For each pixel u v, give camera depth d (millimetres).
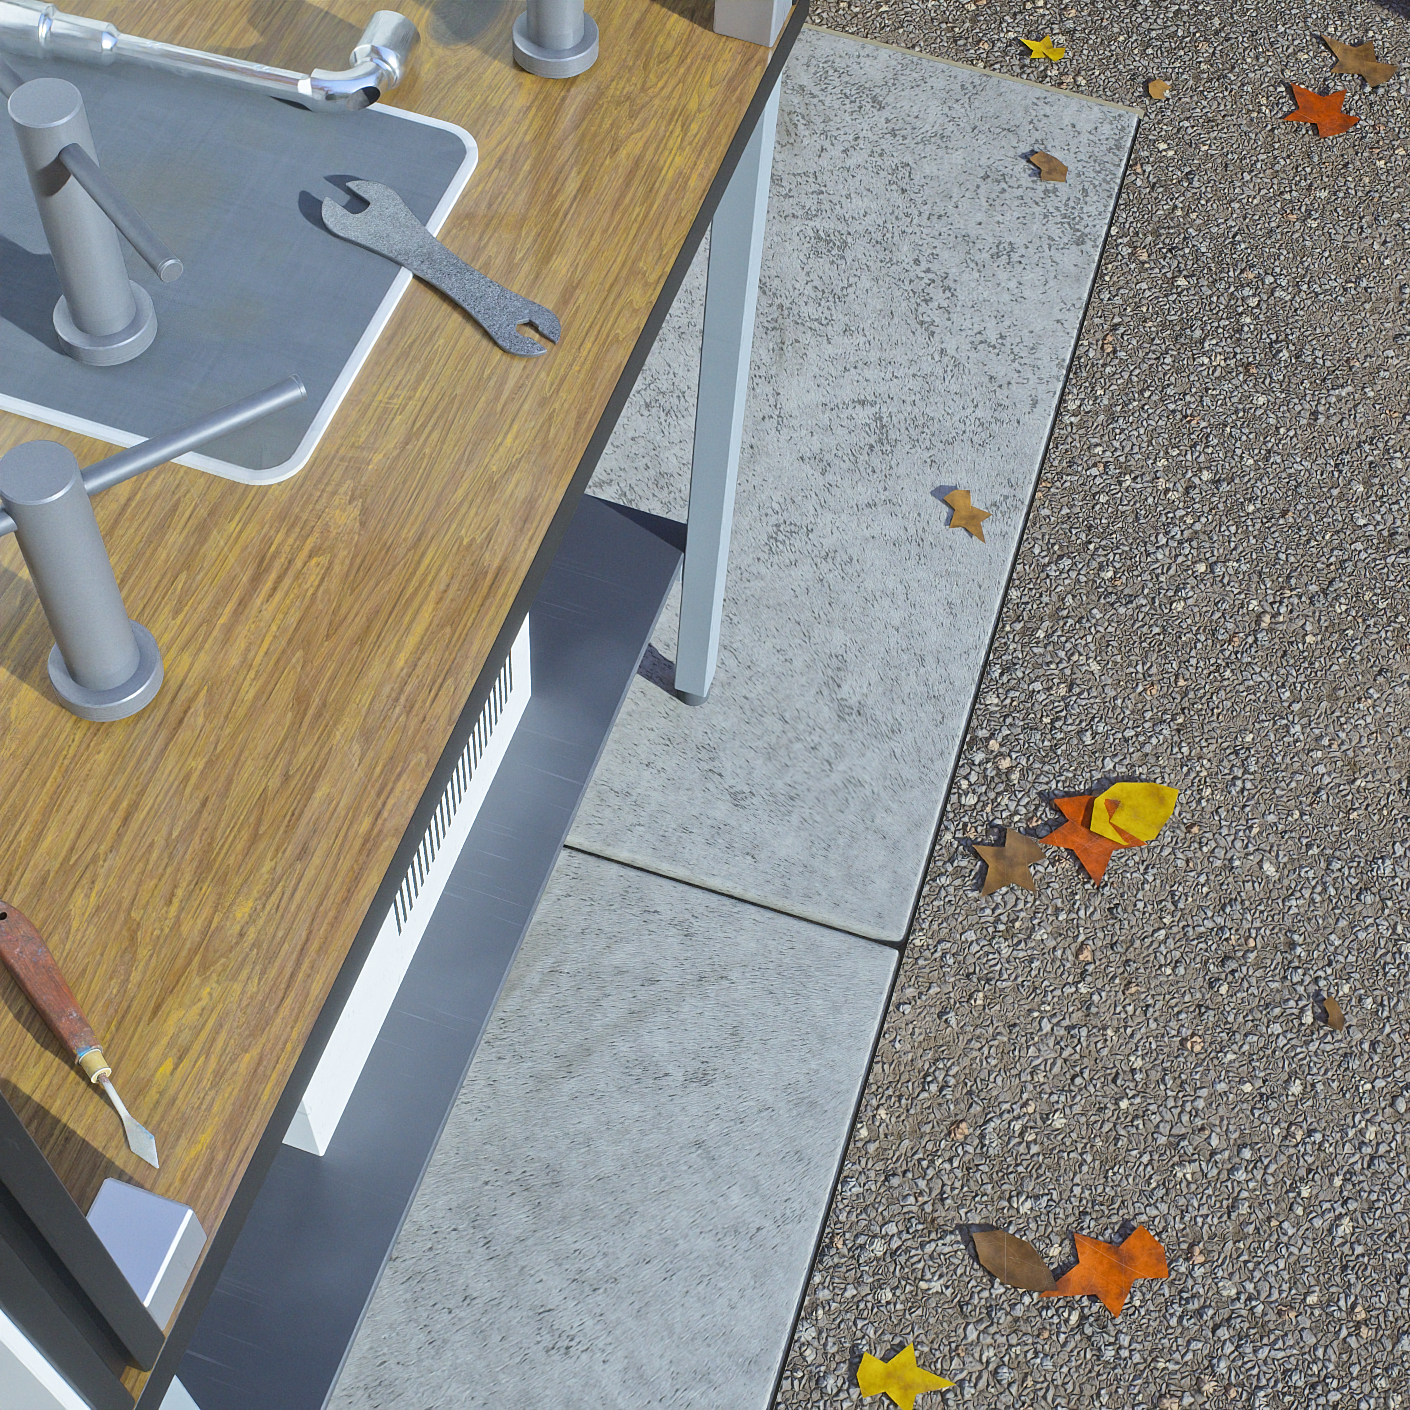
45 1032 810
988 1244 1585
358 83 1077
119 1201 739
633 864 1759
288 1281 1315
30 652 904
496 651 932
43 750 878
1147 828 1796
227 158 1070
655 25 1153
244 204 1053
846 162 2224
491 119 1103
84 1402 681
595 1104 1630
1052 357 2090
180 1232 735
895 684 1863
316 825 867
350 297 1023
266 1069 807
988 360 2082
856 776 1808
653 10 1160
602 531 1653
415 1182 1355
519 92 1116
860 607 1907
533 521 960
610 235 1062
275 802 872
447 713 901
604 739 1549
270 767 881
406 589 935
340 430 982
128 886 846
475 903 1468
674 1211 1587
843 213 2181
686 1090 1641
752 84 1131
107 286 953
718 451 1524
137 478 959
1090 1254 1588
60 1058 804
